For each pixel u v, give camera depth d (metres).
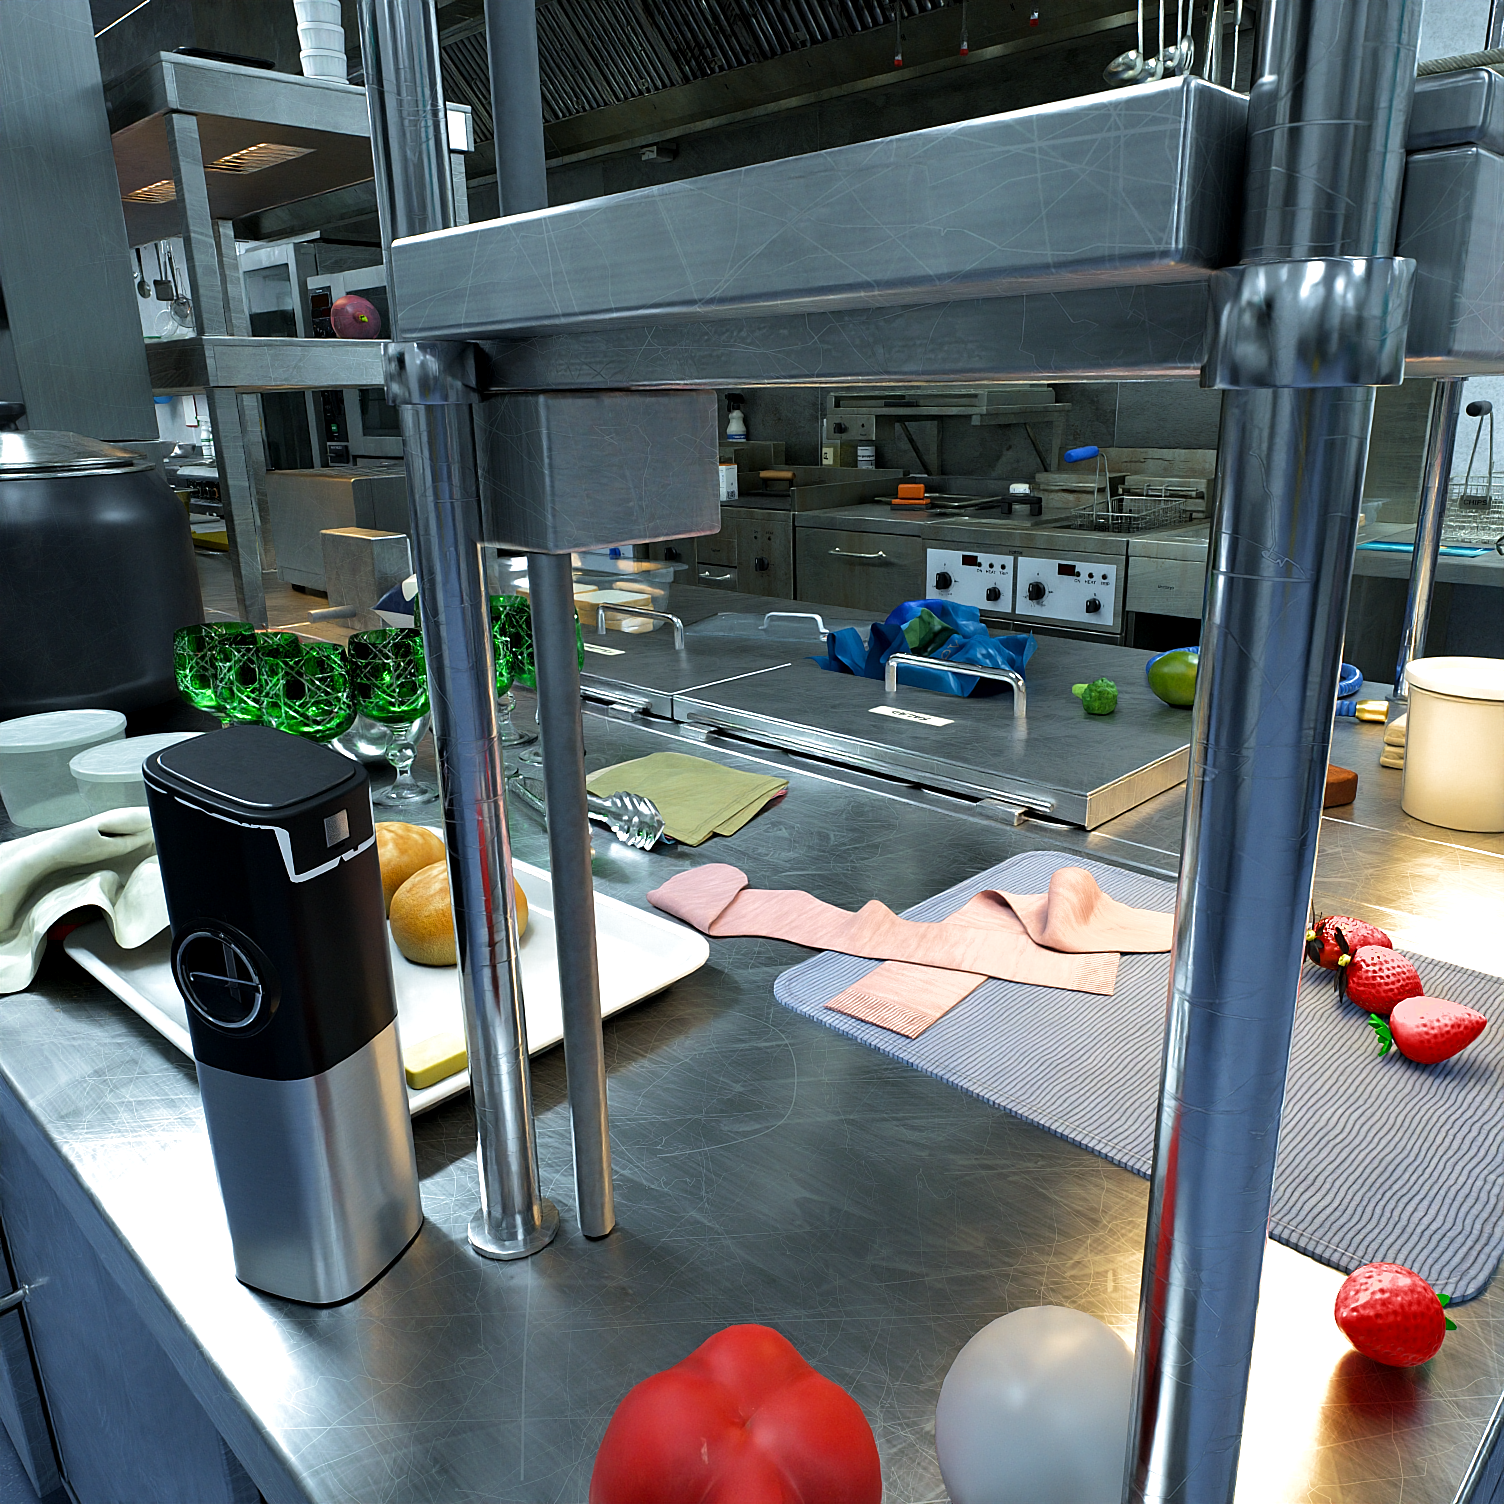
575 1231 0.498
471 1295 0.464
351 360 1.667
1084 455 2.806
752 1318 0.449
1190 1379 0.255
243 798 0.406
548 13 4.358
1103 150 0.201
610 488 0.413
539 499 0.399
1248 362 0.196
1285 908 0.222
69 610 1.222
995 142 0.215
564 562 0.414
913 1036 0.634
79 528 1.215
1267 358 0.193
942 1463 0.347
